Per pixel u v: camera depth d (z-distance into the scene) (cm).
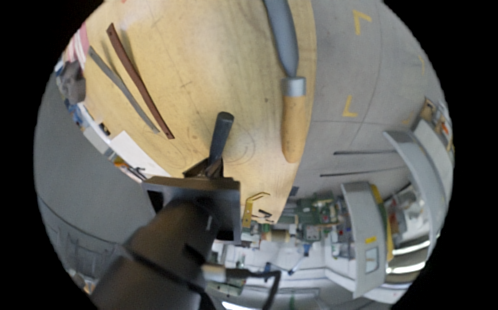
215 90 9.3
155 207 8.2
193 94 9.8
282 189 24.7
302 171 154.0
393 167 96.0
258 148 15.0
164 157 21.9
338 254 166.1
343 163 122.7
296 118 8.2
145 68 6.9
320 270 206.8
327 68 49.9
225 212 9.3
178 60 6.8
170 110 11.6
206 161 16.1
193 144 16.5
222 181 8.6
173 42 5.3
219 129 10.9
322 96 68.0
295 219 201.5
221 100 10.2
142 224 35.4
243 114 11.2
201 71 7.8
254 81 8.2
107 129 16.4
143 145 19.5
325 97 67.7
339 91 59.5
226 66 7.4
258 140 13.8
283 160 16.1
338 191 194.8
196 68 7.6
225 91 9.3
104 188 21.5
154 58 6.2
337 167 132.0
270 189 25.5
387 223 78.6
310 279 193.7
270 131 12.4
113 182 25.9
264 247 328.9
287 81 6.3
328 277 172.6
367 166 114.8
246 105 10.3
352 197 138.2
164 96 10.0
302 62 6.0
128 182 33.0
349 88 54.0
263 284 228.1
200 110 11.4
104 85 7.0
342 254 157.7
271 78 7.7
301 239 191.7
